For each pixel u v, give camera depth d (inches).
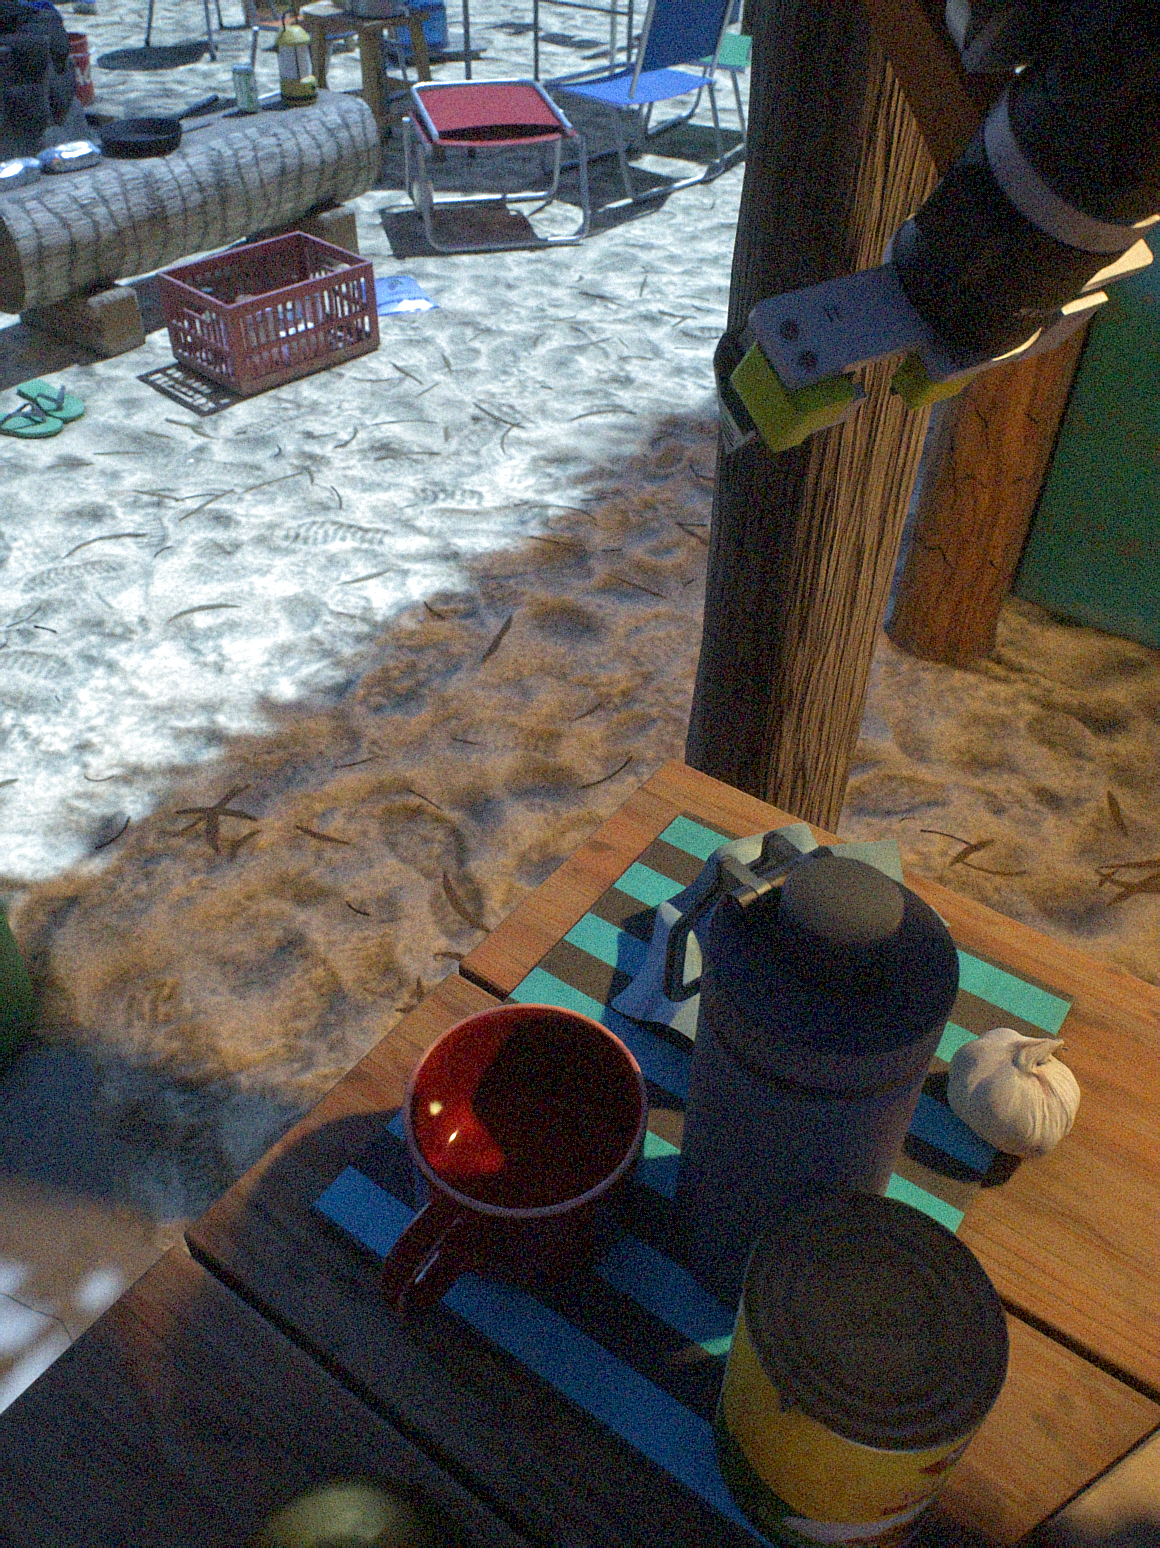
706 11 165.67
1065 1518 15.64
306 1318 17.95
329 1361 17.62
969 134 14.15
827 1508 14.25
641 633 96.82
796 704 31.64
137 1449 16.59
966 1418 13.18
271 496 111.79
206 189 136.00
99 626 96.45
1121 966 72.65
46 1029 67.91
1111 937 74.23
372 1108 20.57
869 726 88.65
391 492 112.88
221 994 70.10
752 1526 15.82
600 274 153.80
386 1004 69.79
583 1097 19.96
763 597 29.47
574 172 184.33
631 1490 16.33
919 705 89.82
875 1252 14.56
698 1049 15.50
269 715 88.67
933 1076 21.00
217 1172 61.64
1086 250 13.57
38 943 72.39
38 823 80.12
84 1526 15.90
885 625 96.11
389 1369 17.44
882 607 31.28
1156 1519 15.65
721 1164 15.86
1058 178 12.95
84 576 101.74
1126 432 88.20
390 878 77.05
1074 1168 19.92
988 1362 13.61
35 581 100.97
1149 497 89.74
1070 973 22.91
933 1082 20.91
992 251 13.69
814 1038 13.50
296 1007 69.67
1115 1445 16.83
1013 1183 19.71
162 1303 18.06
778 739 32.40
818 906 13.77
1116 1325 18.04
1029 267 13.95
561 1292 18.13
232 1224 19.01
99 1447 16.60
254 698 90.12
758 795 33.73
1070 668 94.21
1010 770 85.43
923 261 14.82
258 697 90.21
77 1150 62.55
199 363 128.83
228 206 139.03
